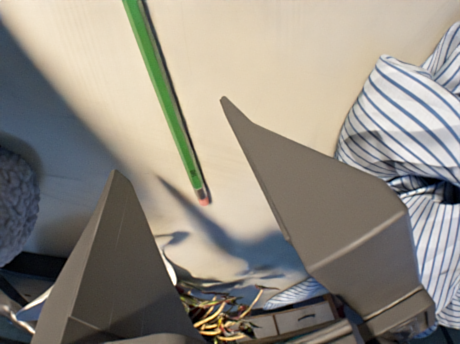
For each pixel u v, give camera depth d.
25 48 0.114
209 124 0.144
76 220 0.186
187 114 0.139
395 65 0.104
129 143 0.147
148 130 0.143
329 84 0.137
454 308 0.118
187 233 0.204
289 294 0.321
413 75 0.097
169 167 0.159
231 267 0.257
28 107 0.130
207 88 0.132
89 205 0.175
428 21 0.121
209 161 0.159
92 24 0.111
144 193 0.171
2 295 0.284
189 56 0.122
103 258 0.081
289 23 0.118
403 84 0.098
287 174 0.056
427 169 0.091
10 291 0.243
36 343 0.052
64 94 0.127
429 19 0.121
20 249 0.113
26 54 0.115
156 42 0.118
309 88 0.137
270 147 0.067
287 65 0.129
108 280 0.076
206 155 0.156
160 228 0.197
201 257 0.234
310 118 0.149
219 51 0.122
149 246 0.104
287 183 0.054
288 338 1.139
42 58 0.117
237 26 0.117
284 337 1.059
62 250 0.214
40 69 0.120
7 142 0.141
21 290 0.226
